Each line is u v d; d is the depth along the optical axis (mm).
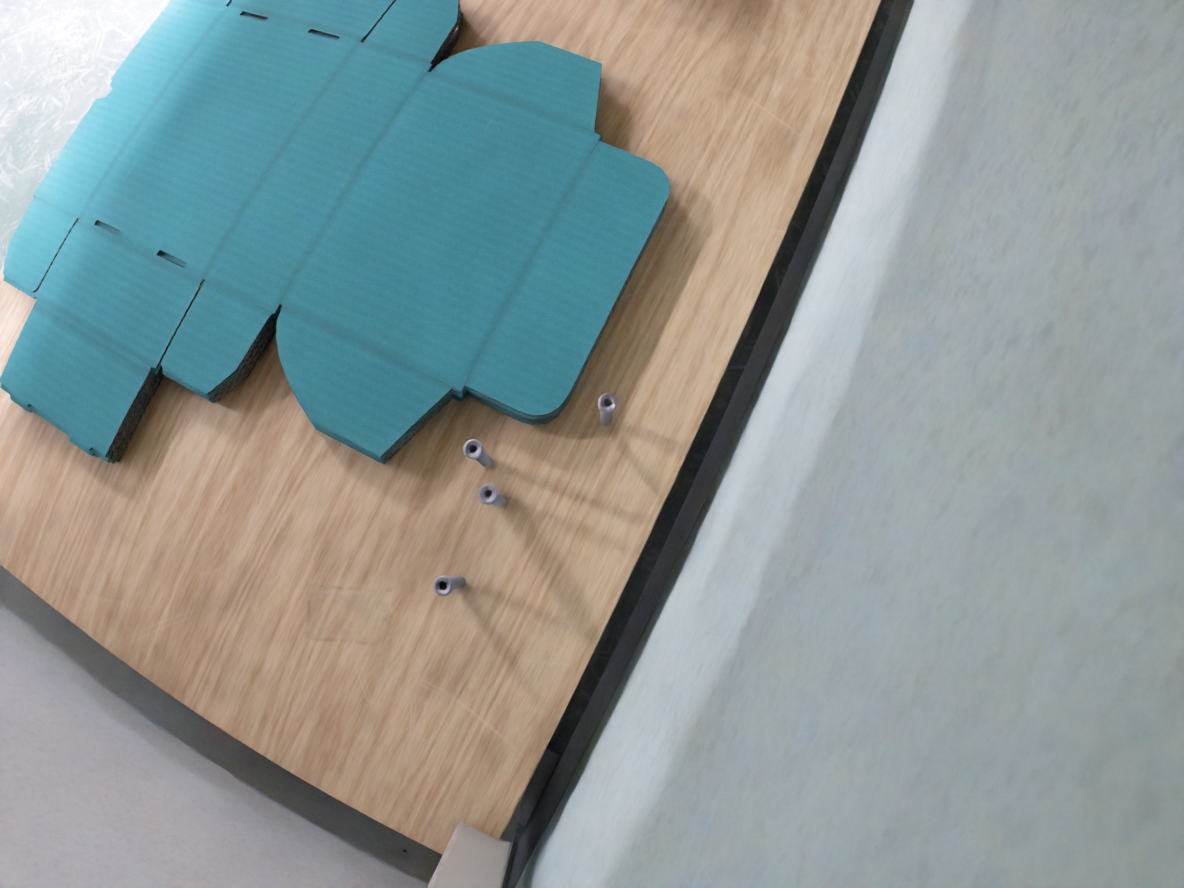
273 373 481
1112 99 123
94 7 765
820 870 114
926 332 202
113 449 453
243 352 462
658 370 485
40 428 472
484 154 486
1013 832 73
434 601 459
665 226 501
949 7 368
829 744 141
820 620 184
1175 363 81
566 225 478
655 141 512
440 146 487
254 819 440
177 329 466
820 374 330
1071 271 122
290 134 489
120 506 464
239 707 445
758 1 537
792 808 141
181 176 483
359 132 488
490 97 494
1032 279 140
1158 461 78
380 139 488
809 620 192
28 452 469
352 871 442
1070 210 131
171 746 469
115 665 535
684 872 180
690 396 482
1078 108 140
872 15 539
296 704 446
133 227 476
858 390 251
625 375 484
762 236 501
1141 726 62
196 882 336
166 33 506
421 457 473
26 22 762
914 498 160
